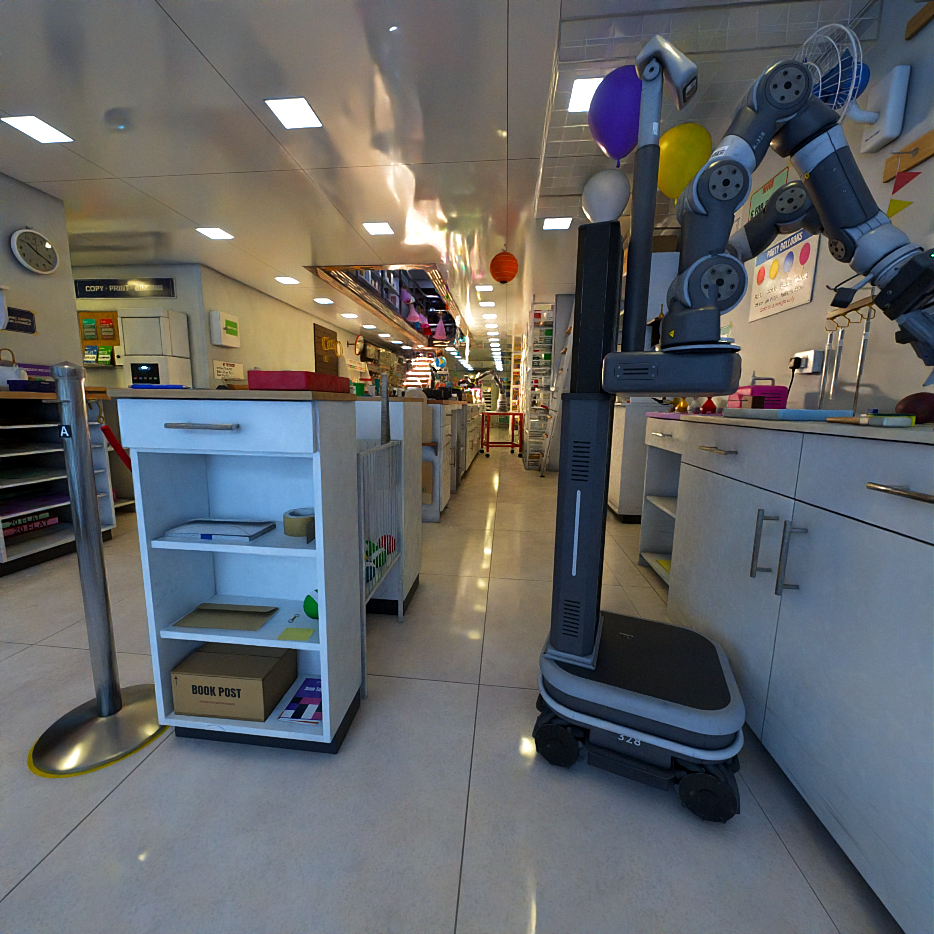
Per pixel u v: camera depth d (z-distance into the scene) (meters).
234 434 0.860
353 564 1.083
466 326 7.288
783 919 0.705
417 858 0.790
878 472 0.702
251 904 0.714
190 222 3.179
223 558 1.161
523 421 7.155
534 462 5.506
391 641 1.505
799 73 0.643
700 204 0.692
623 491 3.025
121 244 3.659
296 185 2.607
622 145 1.597
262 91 1.817
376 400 1.562
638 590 1.953
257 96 1.847
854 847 0.725
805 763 0.846
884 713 0.677
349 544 1.050
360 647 1.159
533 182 2.527
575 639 0.998
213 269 4.323
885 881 0.666
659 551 2.237
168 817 0.860
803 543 0.871
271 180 2.552
